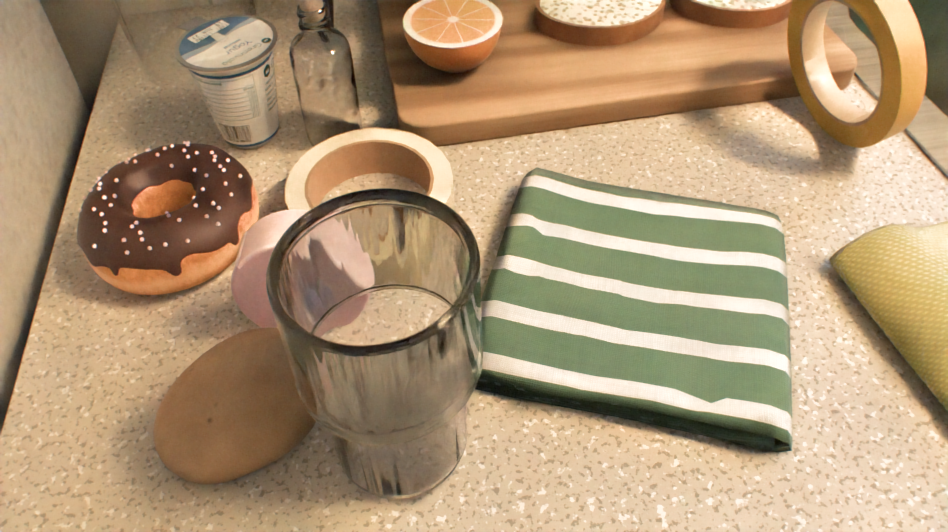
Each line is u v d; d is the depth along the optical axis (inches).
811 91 20.08
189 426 12.53
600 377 14.44
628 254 16.76
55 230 20.45
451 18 20.33
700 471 13.51
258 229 14.15
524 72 20.96
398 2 23.72
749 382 14.19
